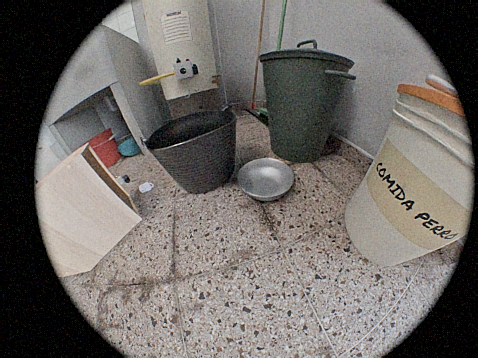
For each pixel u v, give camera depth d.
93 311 0.117
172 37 0.409
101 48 0.231
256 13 0.652
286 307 0.200
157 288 0.219
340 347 0.114
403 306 0.126
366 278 0.209
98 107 0.654
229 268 0.272
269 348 0.138
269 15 0.587
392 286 0.172
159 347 0.116
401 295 0.147
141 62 0.601
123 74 0.425
